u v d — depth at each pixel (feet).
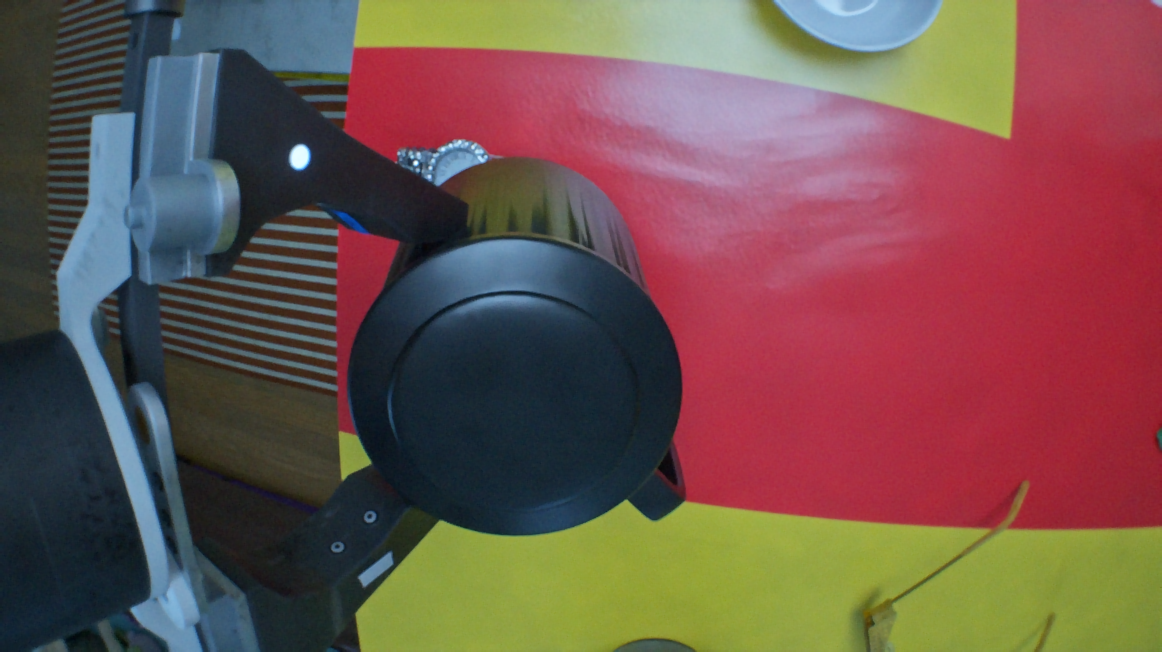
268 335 3.929
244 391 4.110
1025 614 1.124
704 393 1.121
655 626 1.266
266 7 1.827
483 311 0.496
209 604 0.382
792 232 1.029
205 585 0.339
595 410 0.531
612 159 1.049
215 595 0.392
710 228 1.050
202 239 0.311
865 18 0.893
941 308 1.011
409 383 0.511
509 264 0.496
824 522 1.145
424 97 1.073
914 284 1.011
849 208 1.002
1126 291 0.922
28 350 0.258
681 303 1.089
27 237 4.292
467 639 1.363
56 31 3.724
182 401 4.269
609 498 0.581
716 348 1.098
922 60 0.915
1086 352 0.970
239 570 0.428
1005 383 1.018
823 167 0.993
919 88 0.928
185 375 4.196
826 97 0.964
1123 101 0.835
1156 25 0.766
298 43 1.843
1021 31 0.857
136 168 0.305
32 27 3.766
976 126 0.923
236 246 0.360
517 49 1.027
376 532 0.552
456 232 0.551
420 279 0.496
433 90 1.067
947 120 0.932
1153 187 0.858
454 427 0.526
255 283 3.853
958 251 0.982
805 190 1.008
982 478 1.069
